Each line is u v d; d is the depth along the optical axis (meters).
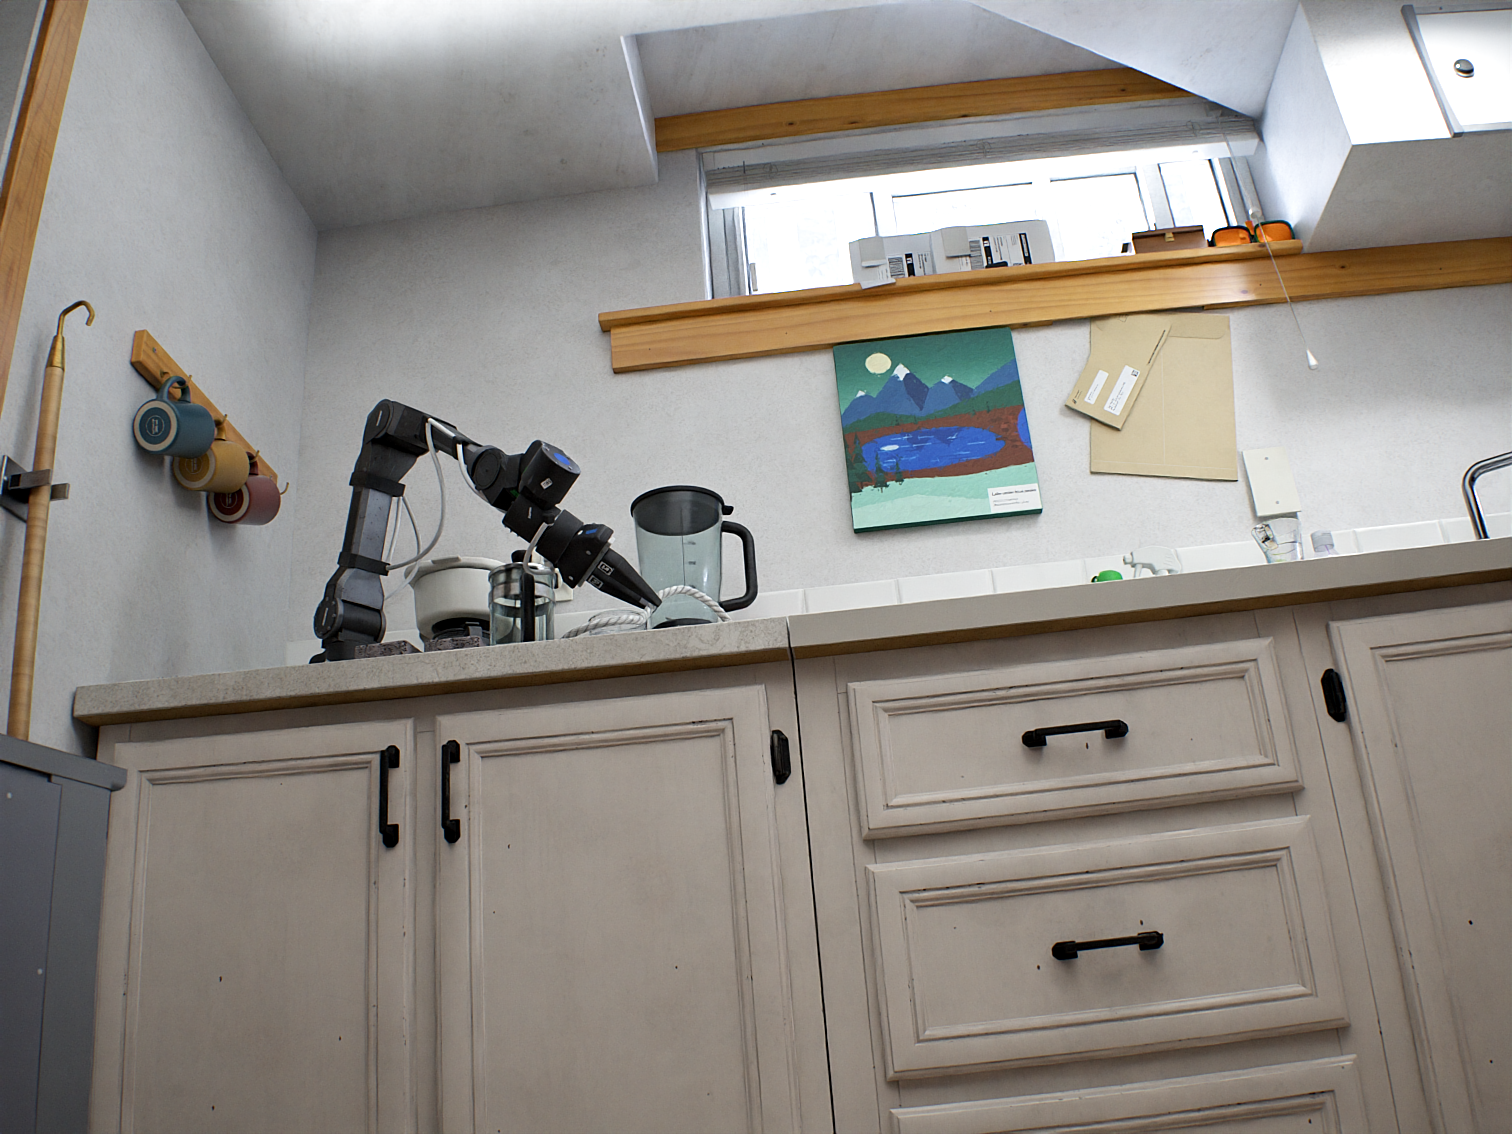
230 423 2.120
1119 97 2.579
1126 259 2.406
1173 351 2.364
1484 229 2.359
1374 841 1.439
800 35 2.480
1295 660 1.530
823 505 2.314
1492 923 1.382
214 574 2.050
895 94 2.626
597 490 2.364
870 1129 1.377
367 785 1.560
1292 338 2.360
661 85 2.576
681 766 1.536
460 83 2.309
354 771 1.568
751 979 1.432
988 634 1.559
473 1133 1.393
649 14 2.201
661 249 2.550
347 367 2.513
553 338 2.495
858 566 2.265
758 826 1.494
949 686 1.536
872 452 2.321
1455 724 1.470
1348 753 1.482
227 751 1.583
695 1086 1.399
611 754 1.549
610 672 1.579
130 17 1.899
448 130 2.418
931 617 1.545
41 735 1.529
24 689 1.416
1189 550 2.212
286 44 2.178
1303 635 1.540
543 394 2.450
